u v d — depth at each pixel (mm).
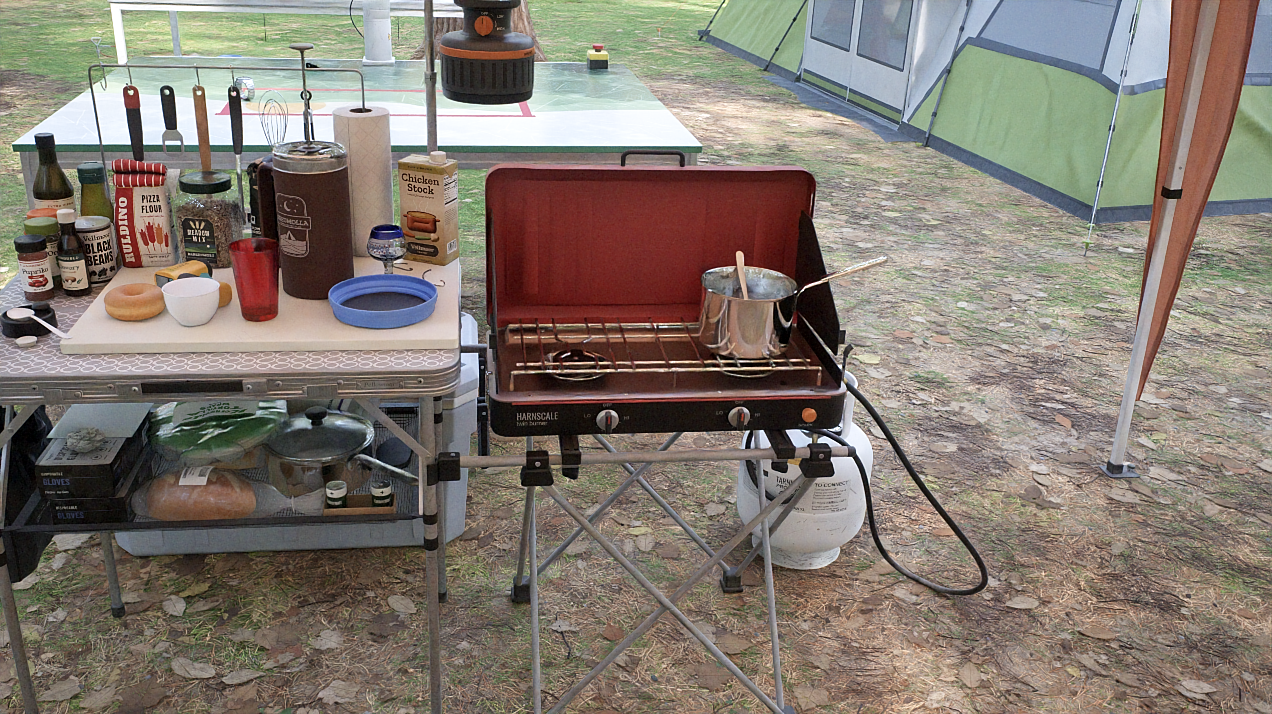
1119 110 5579
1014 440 3346
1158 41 5689
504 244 2090
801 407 1909
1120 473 3182
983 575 2367
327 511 1928
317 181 1856
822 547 2619
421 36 10201
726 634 2443
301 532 2639
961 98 6785
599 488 2993
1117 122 5581
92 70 8052
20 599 2454
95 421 1965
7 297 1939
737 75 9012
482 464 1850
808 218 2090
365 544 2678
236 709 2169
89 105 3149
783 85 8666
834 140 6992
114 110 3104
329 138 2910
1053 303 4453
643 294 2160
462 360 2577
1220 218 5706
